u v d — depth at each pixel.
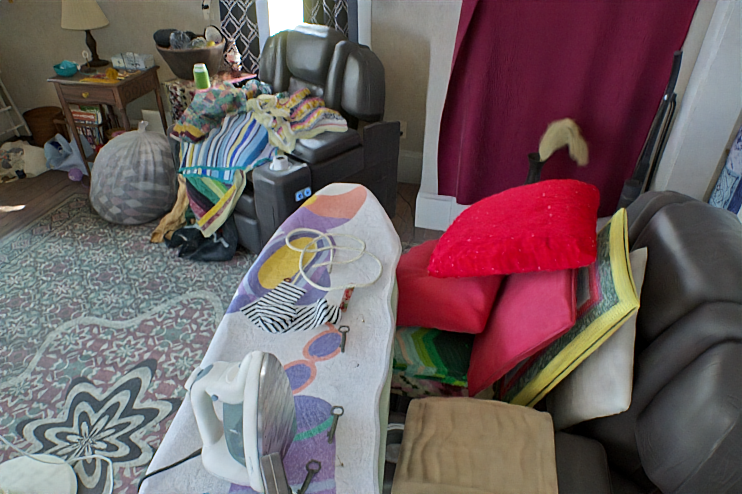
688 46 2.296
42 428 1.966
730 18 2.062
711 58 2.159
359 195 1.644
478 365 1.252
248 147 2.546
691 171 2.431
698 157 2.388
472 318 1.259
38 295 2.600
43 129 3.837
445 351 1.418
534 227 1.211
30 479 1.755
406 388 1.483
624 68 2.363
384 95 2.709
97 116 3.793
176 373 2.192
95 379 2.163
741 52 2.117
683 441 0.956
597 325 1.059
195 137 2.574
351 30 3.037
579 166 2.688
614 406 1.072
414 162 3.526
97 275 2.736
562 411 1.287
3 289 2.637
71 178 3.569
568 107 2.515
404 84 3.262
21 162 3.595
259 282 1.273
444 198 3.012
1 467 1.801
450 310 1.290
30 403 2.060
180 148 2.798
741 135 2.256
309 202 1.580
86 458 1.865
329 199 1.612
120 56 3.344
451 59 2.577
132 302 2.562
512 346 1.152
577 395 1.214
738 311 0.977
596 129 2.556
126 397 2.088
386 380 1.035
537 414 1.139
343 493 0.839
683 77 2.369
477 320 1.256
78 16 3.157
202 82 2.964
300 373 1.045
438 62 2.601
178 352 2.291
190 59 2.965
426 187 3.015
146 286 2.665
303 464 0.881
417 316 1.338
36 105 4.079
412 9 3.003
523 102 2.571
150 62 3.372
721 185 2.386
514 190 1.429
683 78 2.372
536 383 1.218
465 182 2.791
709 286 1.039
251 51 3.231
